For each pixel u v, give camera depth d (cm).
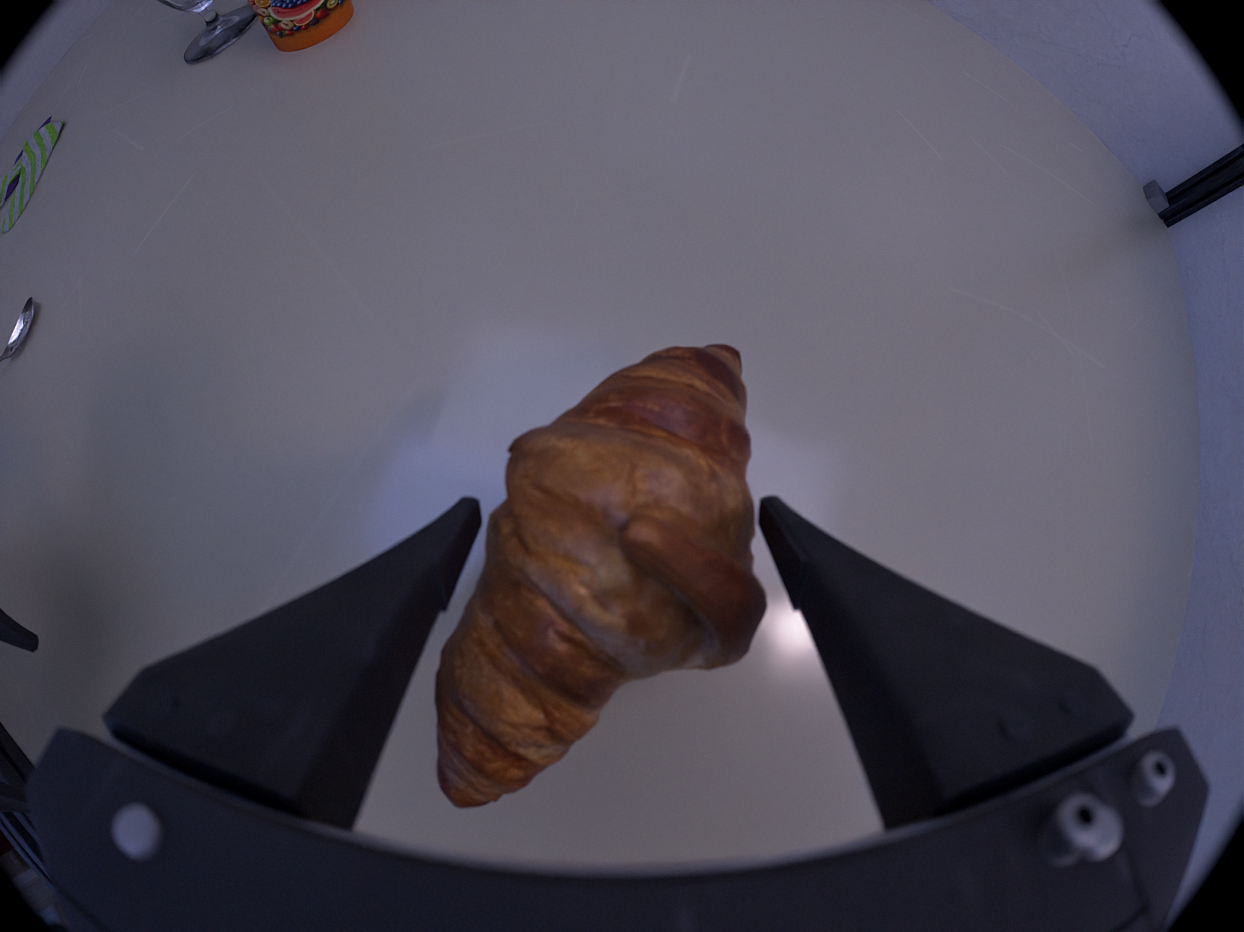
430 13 24.4
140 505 19.7
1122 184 30.1
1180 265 29.6
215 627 19.5
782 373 23.0
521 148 23.4
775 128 24.8
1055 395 24.7
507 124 23.5
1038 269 25.8
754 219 23.9
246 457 20.6
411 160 22.9
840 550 9.3
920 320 24.1
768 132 24.7
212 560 19.9
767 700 21.3
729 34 25.8
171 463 20.2
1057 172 28.0
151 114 22.2
